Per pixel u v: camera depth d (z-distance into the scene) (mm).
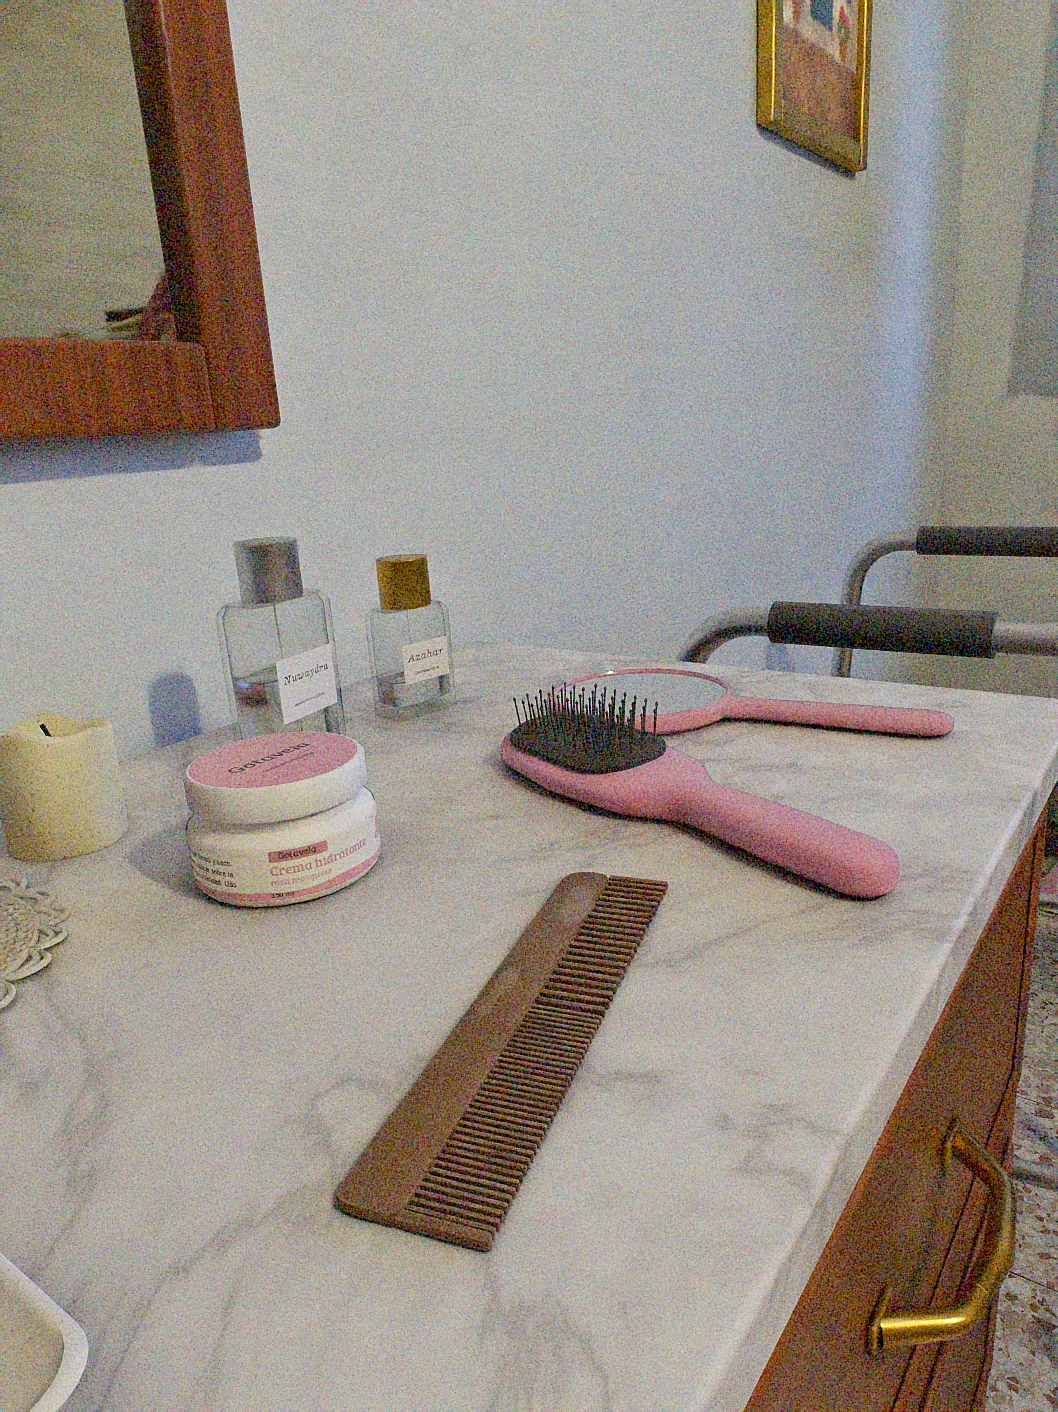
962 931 327
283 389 639
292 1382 183
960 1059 428
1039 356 1916
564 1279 201
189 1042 289
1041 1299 1090
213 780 366
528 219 826
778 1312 205
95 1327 197
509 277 814
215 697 625
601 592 995
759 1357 197
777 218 1233
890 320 1654
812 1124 239
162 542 580
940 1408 510
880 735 514
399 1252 210
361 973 320
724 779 467
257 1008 304
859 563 1177
